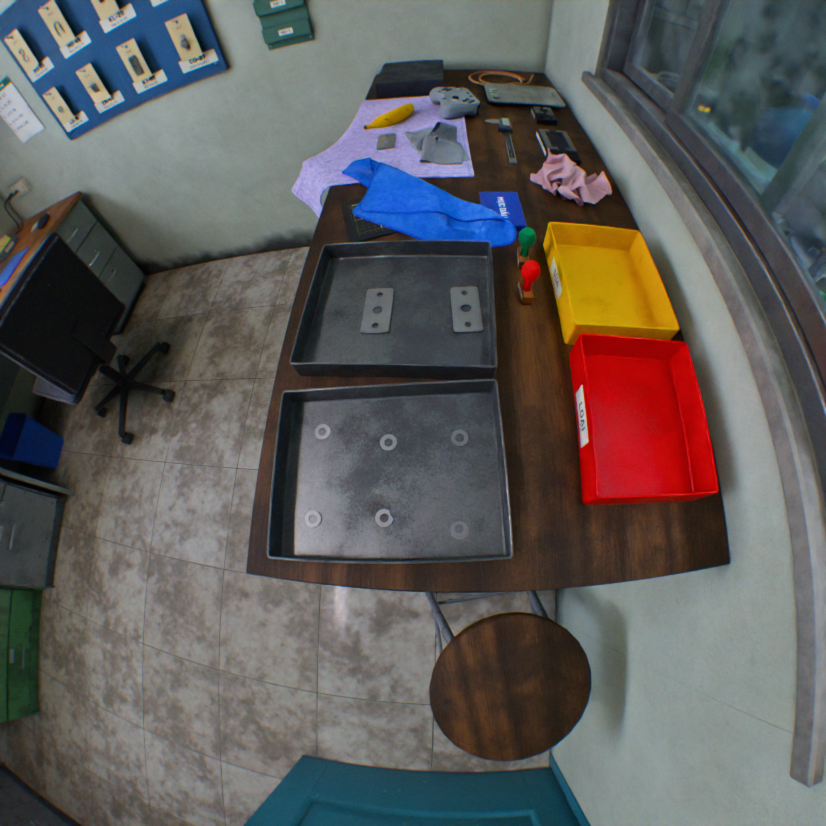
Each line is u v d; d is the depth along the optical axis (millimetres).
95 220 1306
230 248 1745
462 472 405
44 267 717
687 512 366
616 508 378
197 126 1063
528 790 701
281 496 398
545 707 493
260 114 1069
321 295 522
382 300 505
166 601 1107
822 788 106
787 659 208
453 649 552
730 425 362
